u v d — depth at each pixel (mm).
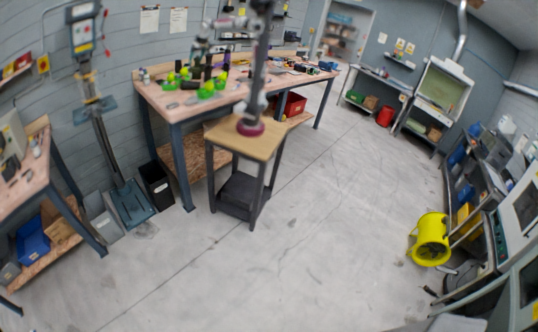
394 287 1287
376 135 3281
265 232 1525
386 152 2910
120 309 755
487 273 728
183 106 991
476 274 953
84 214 1124
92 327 544
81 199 1085
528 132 1155
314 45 4208
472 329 358
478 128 2413
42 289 454
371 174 2388
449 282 1191
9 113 300
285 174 2076
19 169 376
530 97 1137
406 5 2585
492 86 2165
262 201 1566
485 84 2263
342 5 7574
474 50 2140
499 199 1039
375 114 4100
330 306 1141
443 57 2647
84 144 1033
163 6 1001
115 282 877
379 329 1004
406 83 3378
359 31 7803
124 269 976
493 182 1170
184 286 1051
